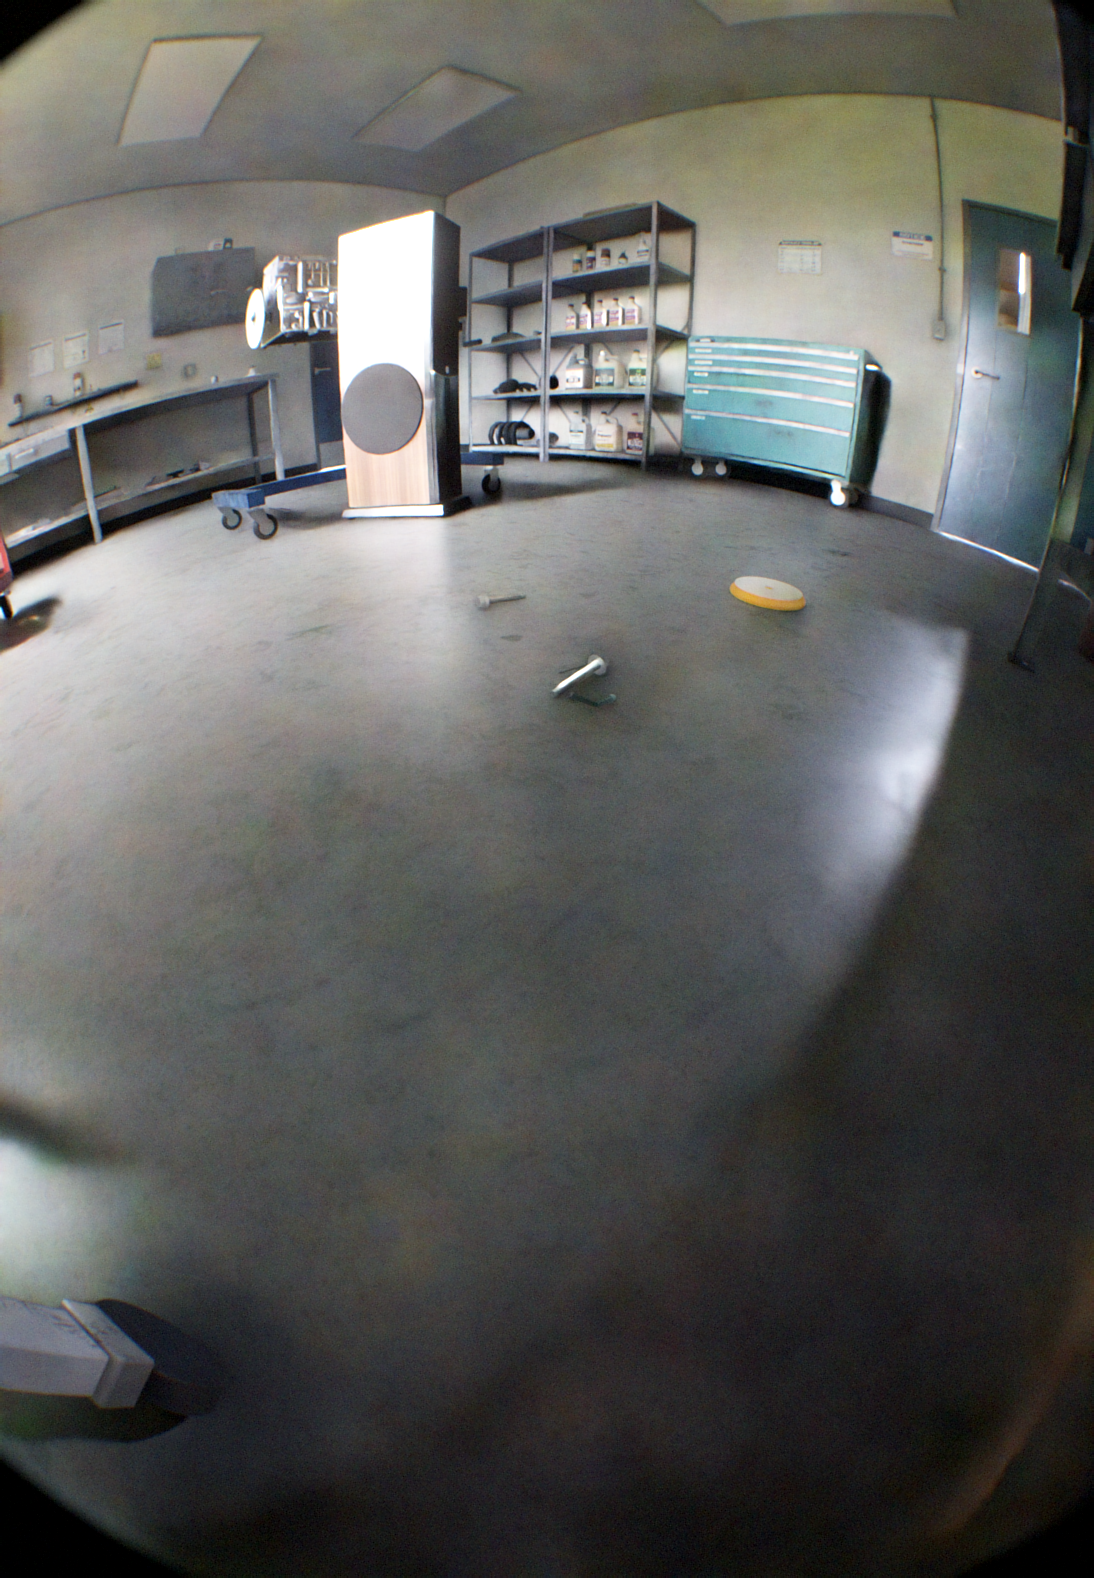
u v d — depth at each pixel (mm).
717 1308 152
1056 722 622
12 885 309
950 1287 130
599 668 639
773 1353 126
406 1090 249
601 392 2928
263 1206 177
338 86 1013
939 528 2346
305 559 1174
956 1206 170
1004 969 298
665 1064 269
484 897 368
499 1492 63
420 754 505
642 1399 112
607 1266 174
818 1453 67
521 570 1019
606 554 1142
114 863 357
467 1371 123
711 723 565
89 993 253
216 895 346
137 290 1859
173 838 390
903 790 476
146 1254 128
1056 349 1324
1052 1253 119
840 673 689
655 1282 166
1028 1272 117
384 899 360
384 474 1496
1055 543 619
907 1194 185
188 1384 59
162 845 382
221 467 2800
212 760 487
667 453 3320
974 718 609
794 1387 106
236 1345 105
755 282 2239
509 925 349
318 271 1174
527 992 307
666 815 443
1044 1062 229
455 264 1141
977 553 2005
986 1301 114
